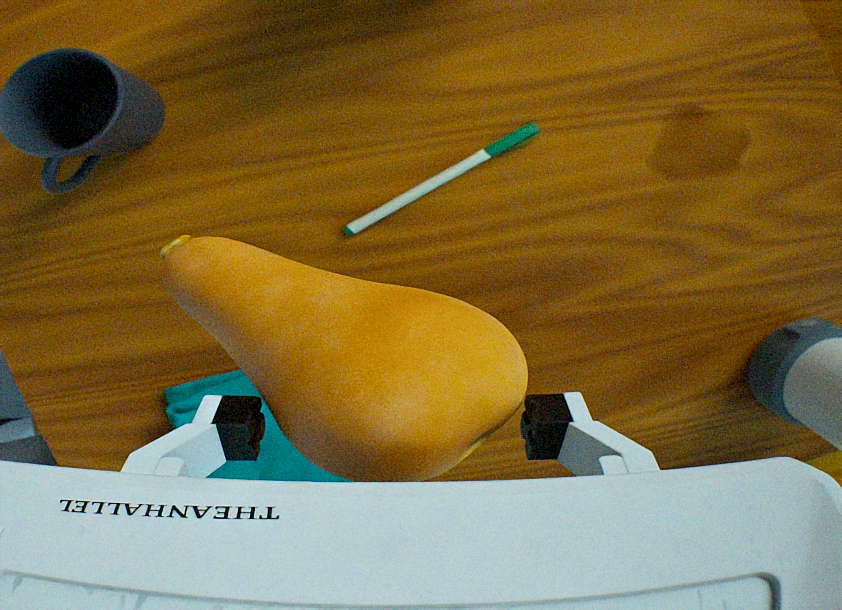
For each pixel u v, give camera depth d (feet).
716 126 1.212
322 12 1.324
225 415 0.550
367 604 0.313
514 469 1.473
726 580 0.285
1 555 0.355
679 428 1.374
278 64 1.370
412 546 0.354
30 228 1.569
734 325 1.299
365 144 1.377
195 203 1.475
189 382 1.548
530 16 1.240
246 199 1.452
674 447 1.385
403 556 0.347
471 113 1.319
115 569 0.346
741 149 1.211
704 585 0.288
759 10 1.111
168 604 0.326
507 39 1.264
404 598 0.314
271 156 1.420
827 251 1.211
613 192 1.297
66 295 1.589
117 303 1.566
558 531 0.350
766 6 1.103
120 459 1.669
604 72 1.239
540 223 1.344
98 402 1.640
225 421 0.542
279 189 1.433
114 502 0.408
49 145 1.299
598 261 1.336
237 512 0.394
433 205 1.380
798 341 1.143
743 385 1.321
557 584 0.308
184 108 1.431
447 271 1.405
